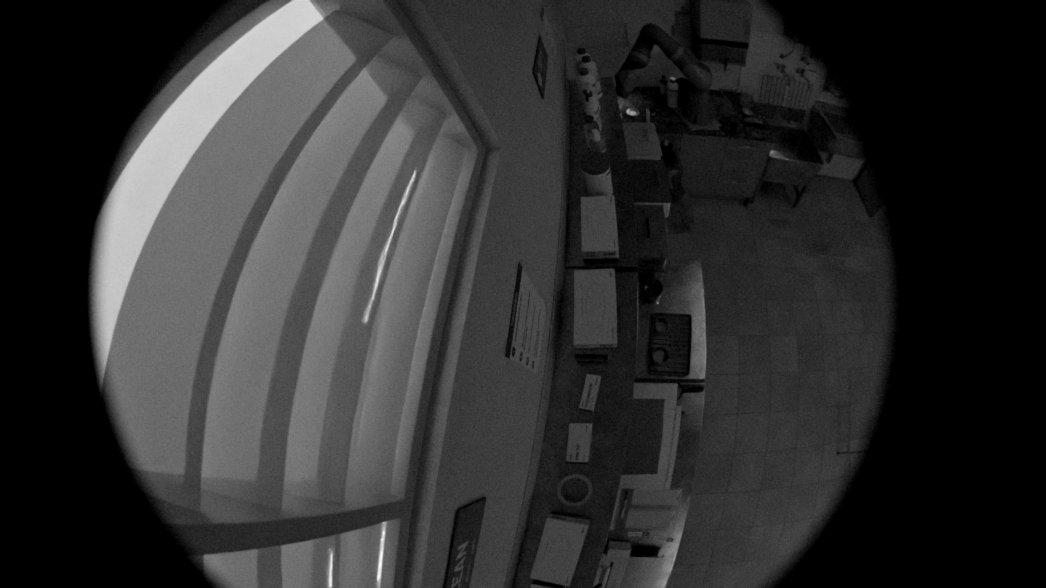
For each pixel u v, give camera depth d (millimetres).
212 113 892
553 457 853
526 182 687
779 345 1694
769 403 1586
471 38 410
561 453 850
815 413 1361
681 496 1002
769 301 1839
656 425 903
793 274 1798
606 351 862
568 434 815
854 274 1486
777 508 1229
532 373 758
